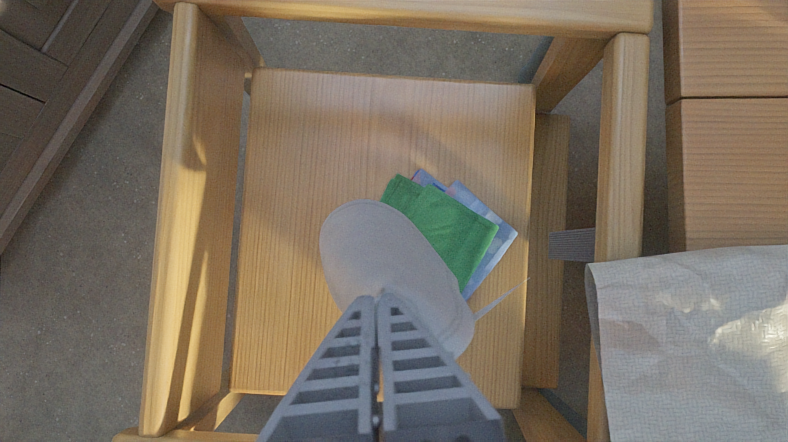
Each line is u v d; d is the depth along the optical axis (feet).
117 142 3.817
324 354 0.576
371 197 2.065
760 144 1.371
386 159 2.073
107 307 3.760
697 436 1.247
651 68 3.867
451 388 0.512
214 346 1.697
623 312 1.263
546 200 2.866
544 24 1.400
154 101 3.833
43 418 3.720
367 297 0.657
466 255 2.006
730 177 1.366
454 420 0.517
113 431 3.719
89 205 3.794
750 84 1.378
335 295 0.929
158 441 1.338
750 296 1.232
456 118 2.082
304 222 2.059
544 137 2.883
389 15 1.401
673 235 1.419
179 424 1.508
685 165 1.368
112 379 3.736
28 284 3.764
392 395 0.510
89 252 3.778
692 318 1.245
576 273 3.792
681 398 1.279
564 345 3.767
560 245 1.912
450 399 0.503
